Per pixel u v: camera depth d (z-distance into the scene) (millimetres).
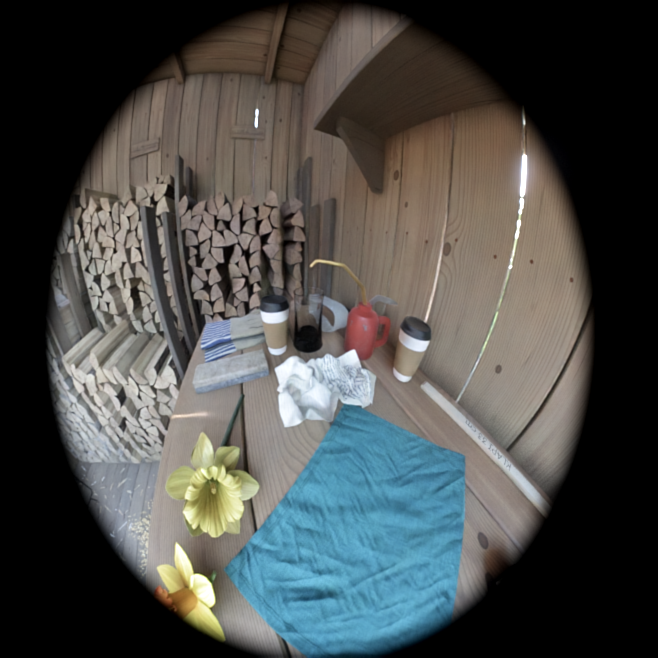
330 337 430
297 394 256
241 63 382
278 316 307
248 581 66
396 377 307
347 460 179
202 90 407
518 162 79
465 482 131
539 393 103
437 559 72
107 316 470
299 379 260
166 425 585
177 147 519
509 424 146
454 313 249
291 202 758
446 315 266
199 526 81
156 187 411
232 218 663
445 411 232
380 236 405
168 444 150
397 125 229
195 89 381
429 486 139
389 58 87
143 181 489
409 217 306
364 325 320
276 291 920
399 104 169
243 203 698
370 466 171
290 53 387
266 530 107
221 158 689
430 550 82
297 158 886
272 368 316
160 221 496
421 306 322
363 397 236
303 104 695
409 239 321
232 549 85
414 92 131
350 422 226
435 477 146
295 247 871
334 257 663
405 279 354
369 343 338
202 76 352
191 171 597
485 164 128
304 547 99
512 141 73
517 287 134
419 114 175
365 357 351
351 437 206
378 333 475
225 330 380
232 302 868
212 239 653
